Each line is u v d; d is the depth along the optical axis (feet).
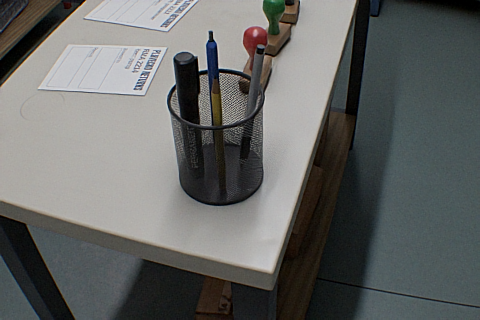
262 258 1.577
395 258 5.070
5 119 2.064
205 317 3.673
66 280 4.941
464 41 7.870
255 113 1.538
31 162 1.881
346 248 5.182
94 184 1.799
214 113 1.479
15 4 7.542
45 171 1.847
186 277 4.982
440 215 5.430
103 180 1.812
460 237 5.209
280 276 4.362
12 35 7.281
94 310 4.707
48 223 1.744
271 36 2.314
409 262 5.027
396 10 8.521
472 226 5.302
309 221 4.717
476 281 4.811
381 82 7.084
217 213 1.703
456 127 6.419
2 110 2.108
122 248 1.696
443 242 5.177
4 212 1.803
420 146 6.186
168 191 1.773
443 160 6.011
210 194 1.743
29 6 7.914
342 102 6.786
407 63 7.408
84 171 1.844
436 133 6.345
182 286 4.910
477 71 7.290
